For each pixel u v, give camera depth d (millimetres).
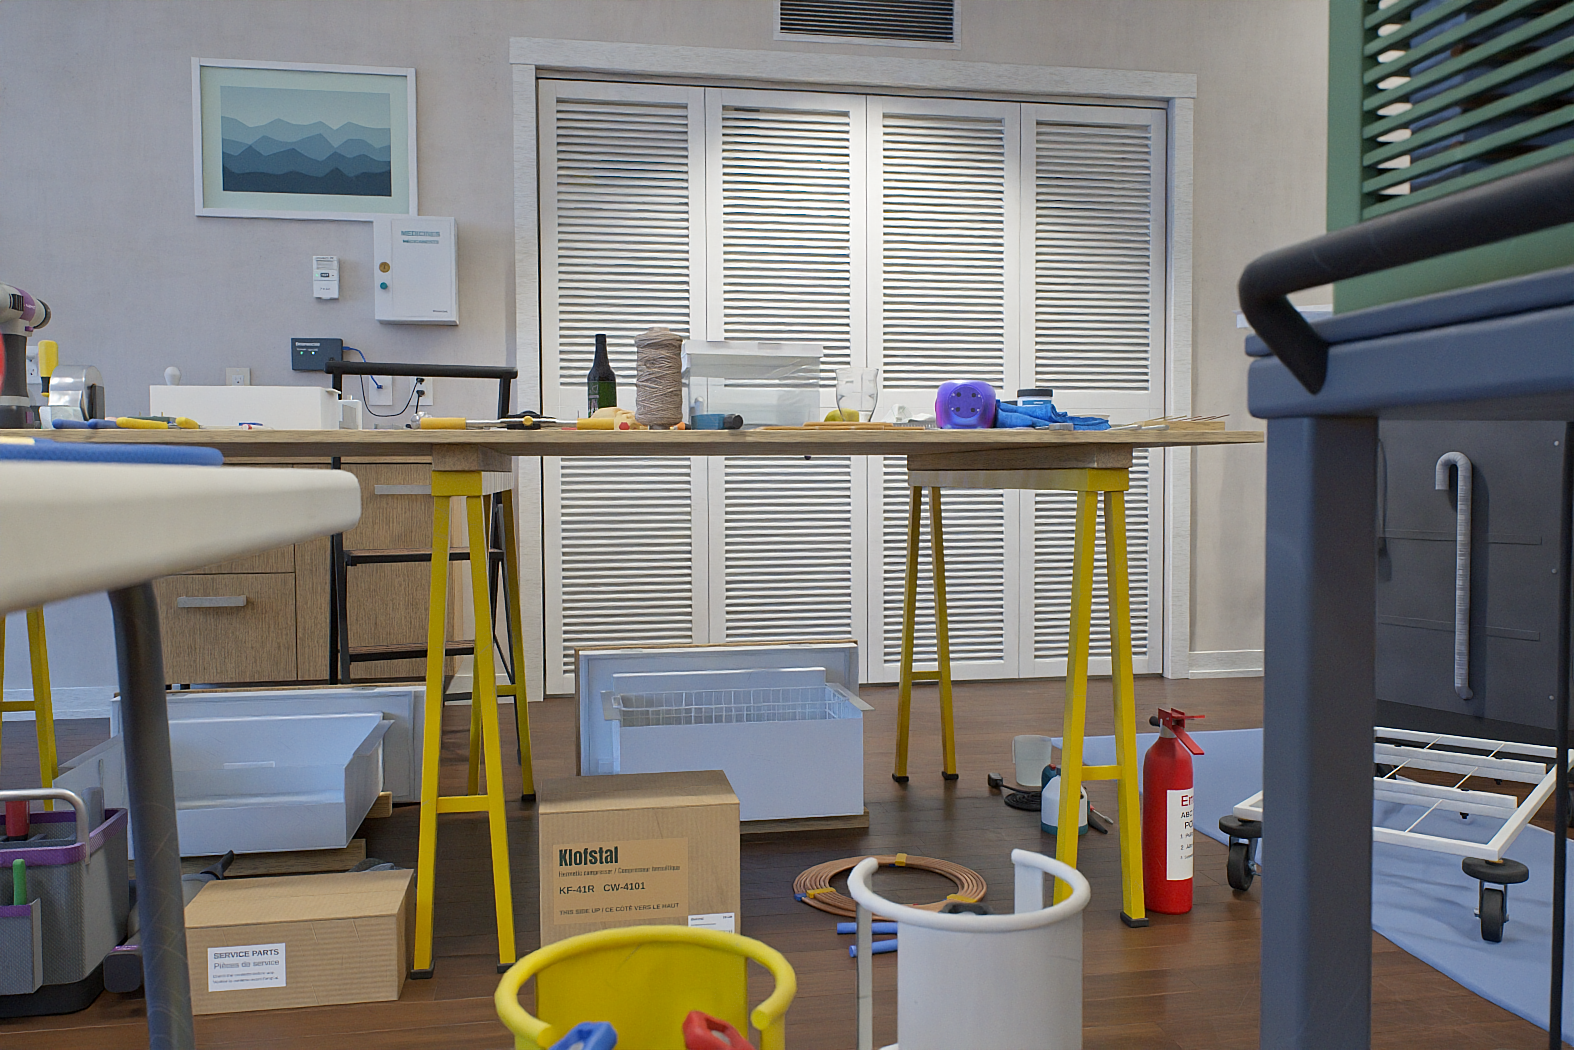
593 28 4041
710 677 2873
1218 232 4444
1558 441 2927
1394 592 3312
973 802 2798
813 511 4280
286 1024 1681
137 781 731
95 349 3821
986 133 4322
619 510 4148
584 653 2877
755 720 2620
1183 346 4419
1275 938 687
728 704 2882
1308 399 637
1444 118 629
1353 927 667
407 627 3712
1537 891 2182
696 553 4195
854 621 4299
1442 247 473
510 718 3794
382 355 3967
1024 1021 727
